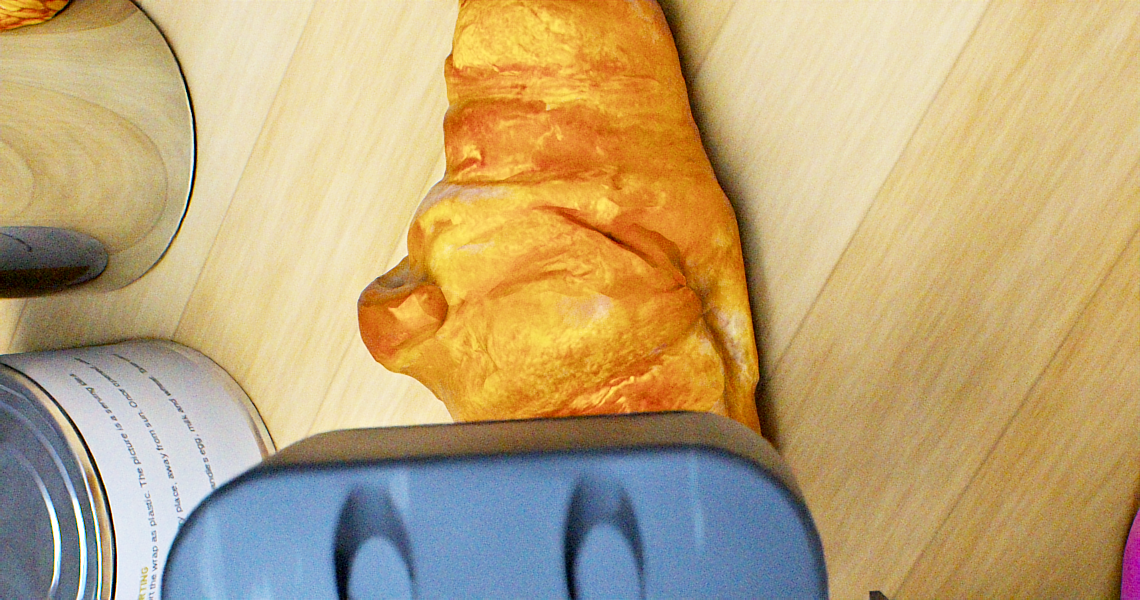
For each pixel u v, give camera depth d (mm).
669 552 141
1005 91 354
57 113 418
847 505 384
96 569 413
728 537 141
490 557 142
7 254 423
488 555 142
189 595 143
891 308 372
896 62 364
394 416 438
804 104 375
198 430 441
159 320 470
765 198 382
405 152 424
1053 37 348
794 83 375
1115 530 357
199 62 450
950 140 361
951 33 357
